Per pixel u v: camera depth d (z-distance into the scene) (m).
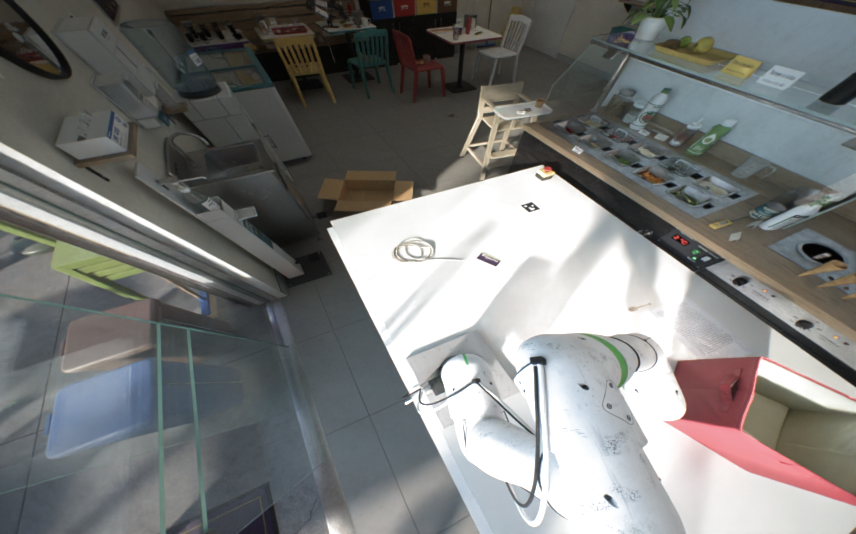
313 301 1.891
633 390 0.631
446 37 3.235
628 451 0.301
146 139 1.277
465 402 0.655
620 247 1.261
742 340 1.001
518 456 0.447
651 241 1.417
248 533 1.202
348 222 1.343
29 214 0.804
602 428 0.313
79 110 0.956
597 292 1.117
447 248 1.250
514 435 0.509
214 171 1.529
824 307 0.976
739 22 1.238
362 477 1.324
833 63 1.089
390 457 1.372
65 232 0.934
